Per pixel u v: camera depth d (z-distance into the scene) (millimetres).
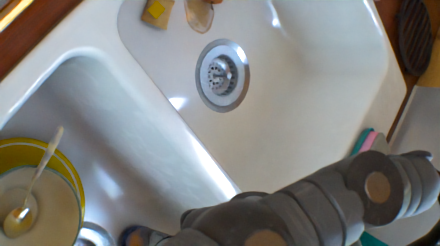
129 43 677
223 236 104
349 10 788
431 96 891
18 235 553
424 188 133
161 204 709
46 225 582
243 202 113
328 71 896
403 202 130
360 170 124
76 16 410
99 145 637
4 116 373
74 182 617
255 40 858
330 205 117
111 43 438
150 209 721
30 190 529
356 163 124
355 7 775
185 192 612
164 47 721
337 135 766
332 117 802
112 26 437
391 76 832
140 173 652
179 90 749
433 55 977
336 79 868
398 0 861
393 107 847
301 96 884
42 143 579
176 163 546
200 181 551
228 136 831
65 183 554
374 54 832
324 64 910
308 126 817
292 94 898
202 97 785
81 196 624
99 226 669
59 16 408
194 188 581
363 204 121
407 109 906
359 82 829
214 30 788
